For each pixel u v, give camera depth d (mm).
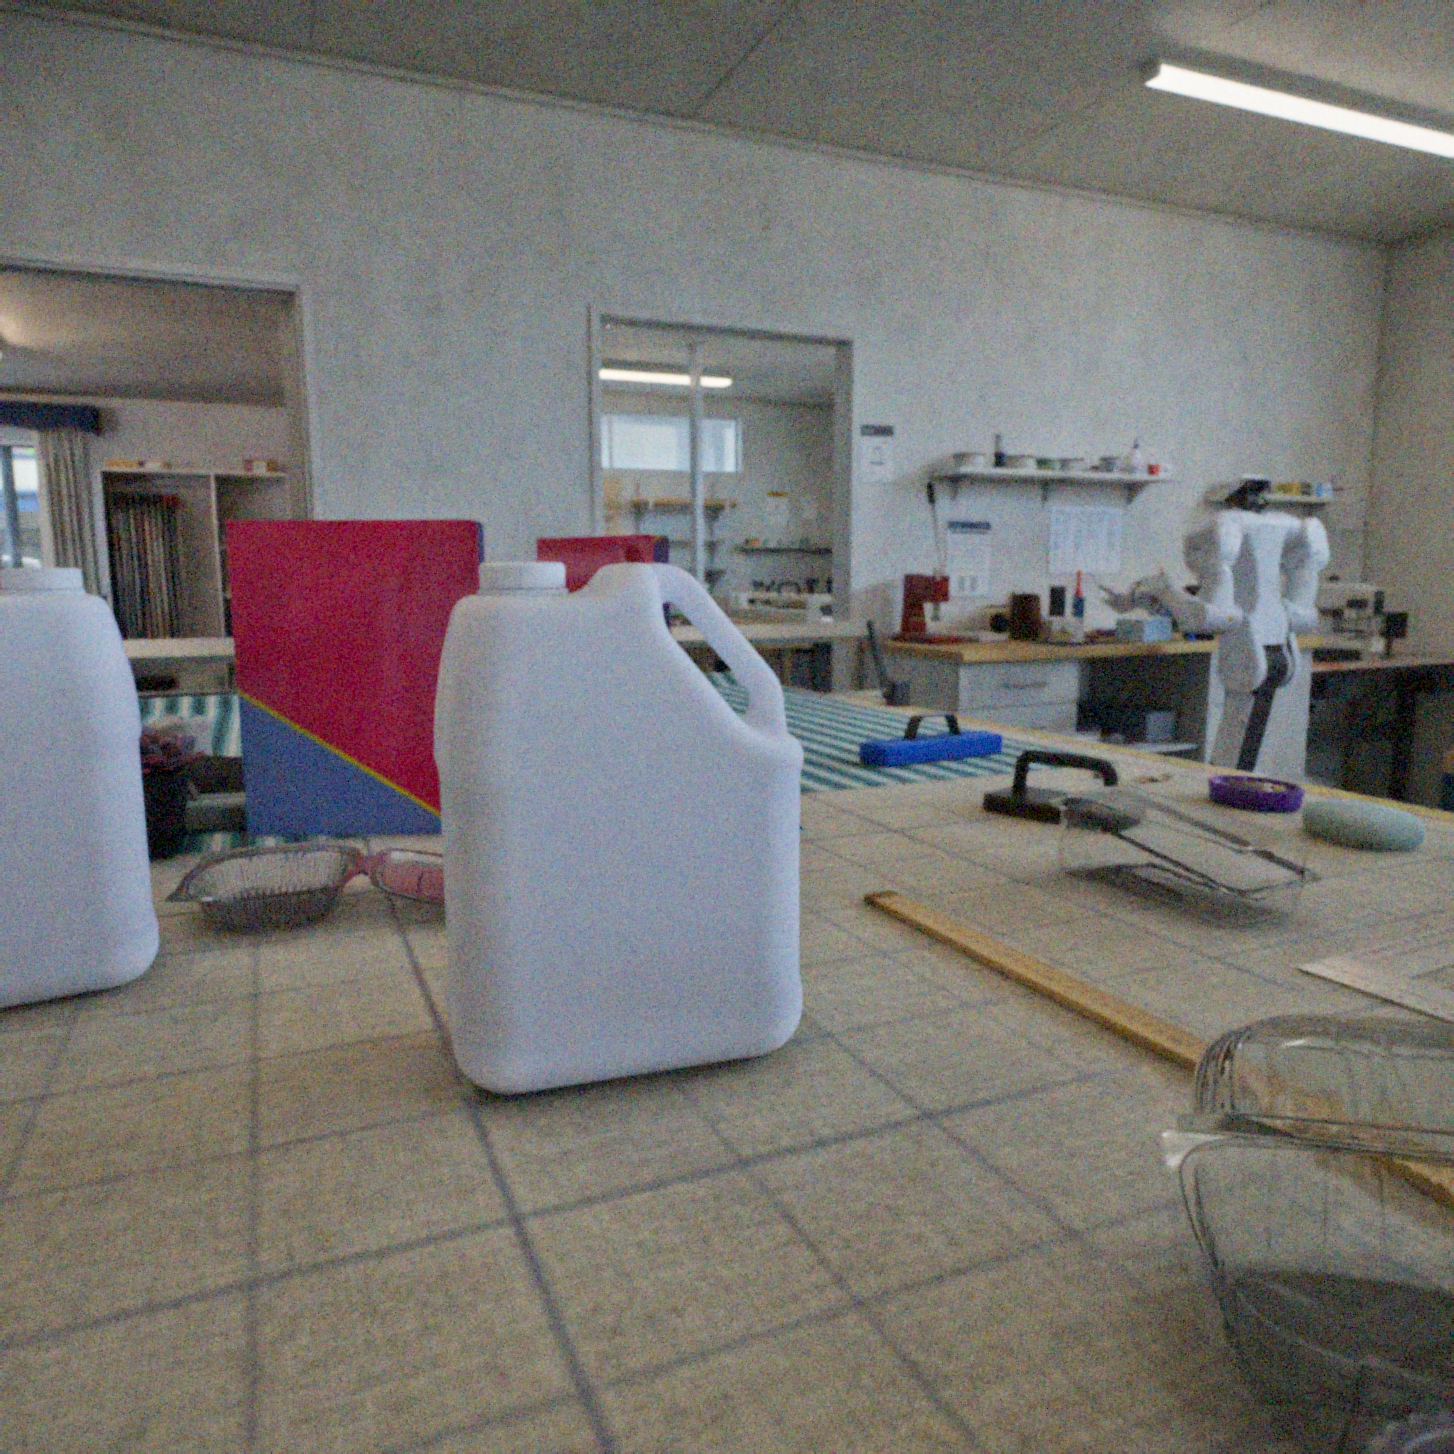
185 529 7751
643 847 516
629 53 3137
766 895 541
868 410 4021
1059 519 4443
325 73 3151
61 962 640
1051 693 3732
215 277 3099
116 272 3006
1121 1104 522
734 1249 411
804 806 1195
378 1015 632
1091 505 4506
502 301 3437
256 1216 434
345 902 852
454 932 519
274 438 7915
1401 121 3606
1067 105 3501
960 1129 499
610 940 517
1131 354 4487
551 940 508
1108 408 4476
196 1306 381
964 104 3490
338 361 3266
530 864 500
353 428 3308
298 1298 385
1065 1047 585
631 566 525
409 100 3251
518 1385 343
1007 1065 564
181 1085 546
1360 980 673
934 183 4009
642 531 9111
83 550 7430
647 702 510
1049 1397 337
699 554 7263
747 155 3702
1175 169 4063
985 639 3990
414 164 3280
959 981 680
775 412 9506
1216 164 4015
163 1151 484
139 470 7206
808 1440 320
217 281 3109
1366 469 5151
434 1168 469
